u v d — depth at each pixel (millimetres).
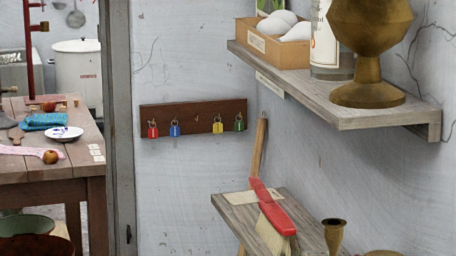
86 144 3848
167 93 2349
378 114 1435
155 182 2402
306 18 2011
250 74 2390
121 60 2299
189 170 2416
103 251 3753
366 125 1434
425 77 1512
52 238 4204
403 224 1631
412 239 1602
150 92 2338
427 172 1529
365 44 1444
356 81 1498
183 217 2445
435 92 1484
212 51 2350
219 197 2179
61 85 5779
